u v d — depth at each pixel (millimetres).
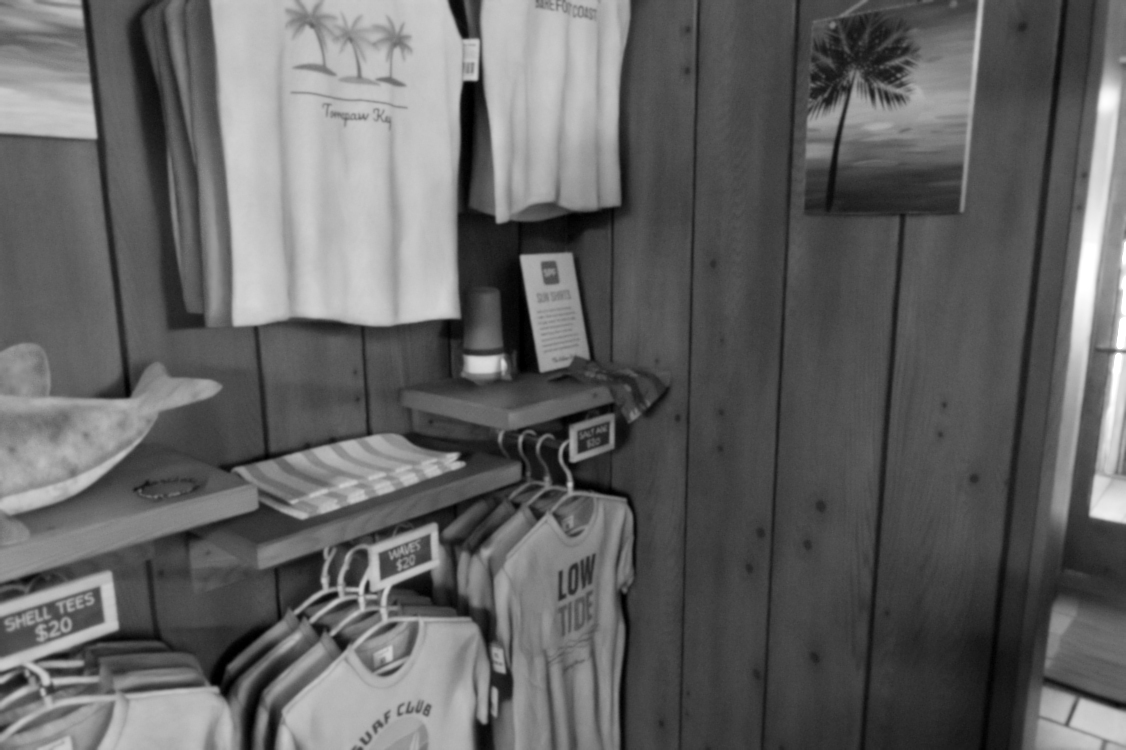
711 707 1737
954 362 1299
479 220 1610
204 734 1050
